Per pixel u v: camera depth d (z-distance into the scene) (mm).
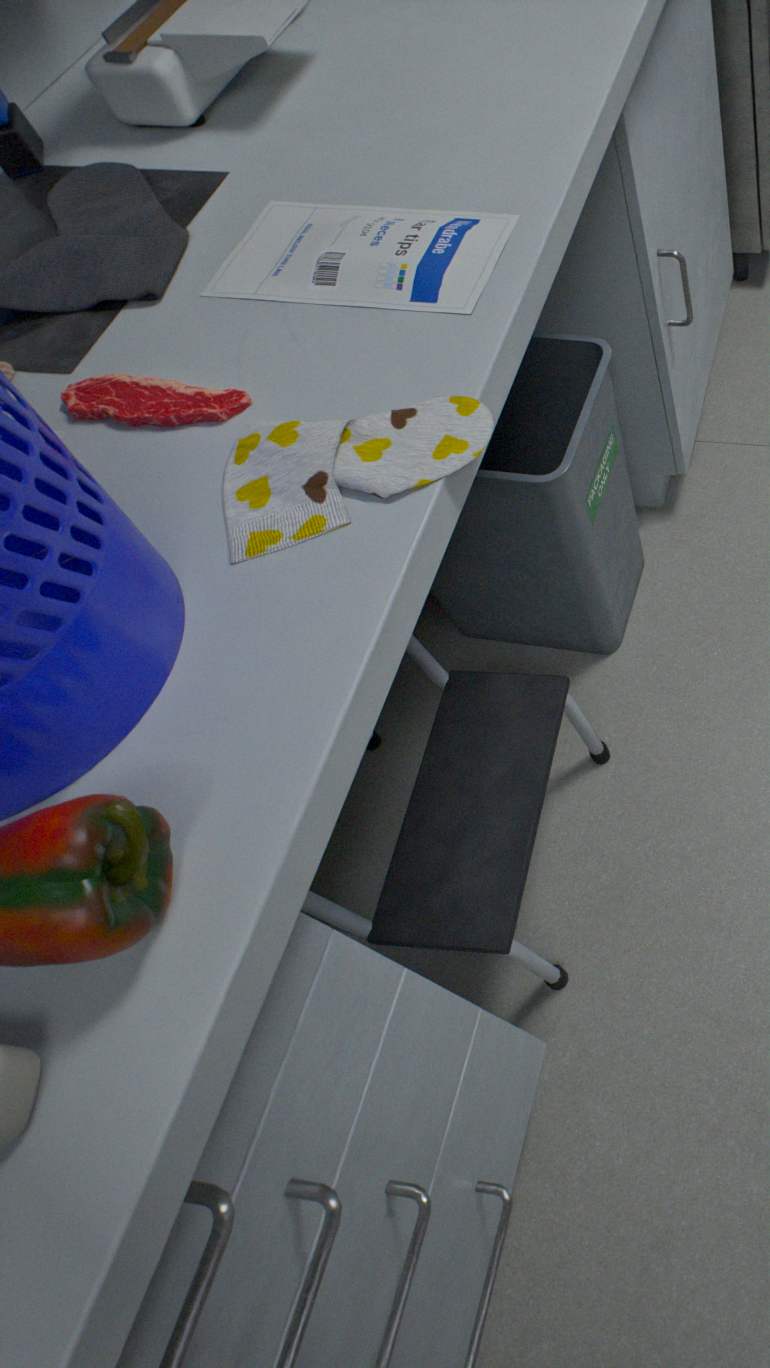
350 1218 669
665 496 1759
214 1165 512
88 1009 433
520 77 908
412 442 628
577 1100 1191
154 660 521
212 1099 432
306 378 674
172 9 871
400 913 1090
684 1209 1119
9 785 471
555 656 1572
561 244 792
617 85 910
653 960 1284
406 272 723
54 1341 363
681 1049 1219
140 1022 428
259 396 665
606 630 1499
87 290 735
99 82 838
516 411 1423
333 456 607
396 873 1117
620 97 923
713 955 1284
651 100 1214
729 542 1692
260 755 503
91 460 637
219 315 720
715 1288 1074
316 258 737
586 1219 1118
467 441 626
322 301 722
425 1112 781
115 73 829
